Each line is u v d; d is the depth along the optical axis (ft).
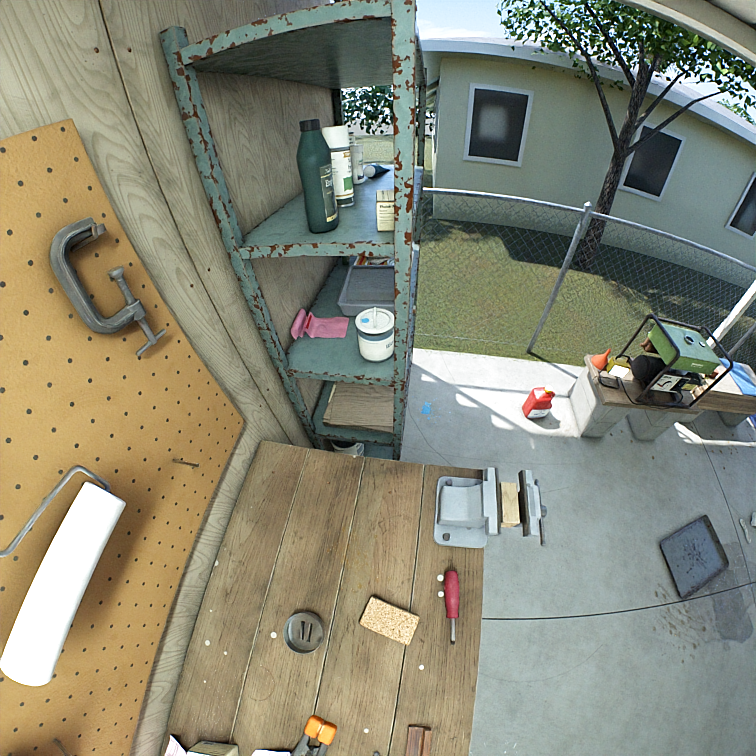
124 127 0.775
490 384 6.478
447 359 7.055
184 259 1.392
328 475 2.299
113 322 0.905
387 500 2.147
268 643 1.463
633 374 4.466
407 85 0.909
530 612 3.445
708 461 4.542
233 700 1.183
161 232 1.184
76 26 0.352
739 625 2.238
